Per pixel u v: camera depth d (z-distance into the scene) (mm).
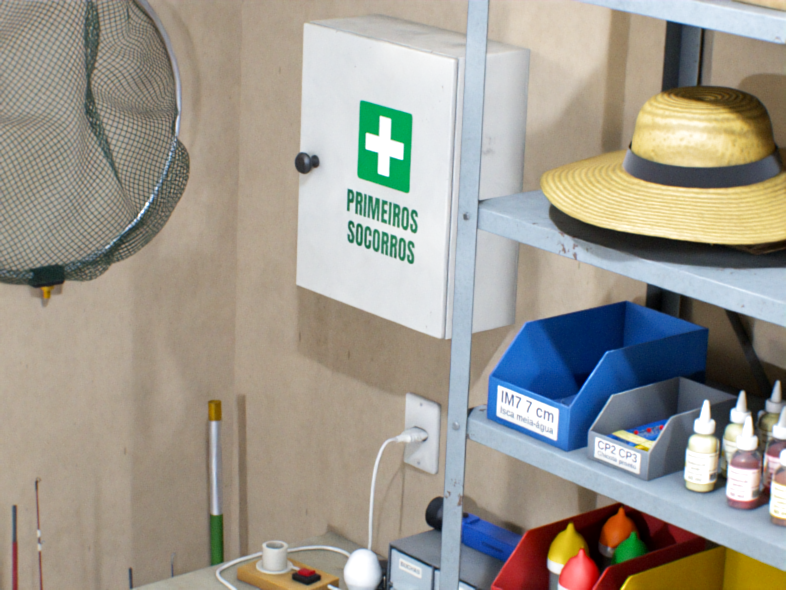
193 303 3961
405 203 3403
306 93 3540
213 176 3924
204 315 3984
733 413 2787
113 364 3879
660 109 2773
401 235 3421
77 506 3901
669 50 3118
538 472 3500
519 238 2857
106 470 3924
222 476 4099
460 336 2962
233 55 3891
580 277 3367
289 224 3873
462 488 3006
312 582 3643
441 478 3676
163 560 4055
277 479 4011
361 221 3487
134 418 3937
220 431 3960
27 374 3769
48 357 3788
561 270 3395
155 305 3908
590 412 2886
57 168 3549
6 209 3666
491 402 2972
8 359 3737
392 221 3431
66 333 3800
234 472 4106
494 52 3335
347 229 3515
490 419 2979
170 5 3781
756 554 2639
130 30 3674
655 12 2628
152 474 3992
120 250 3832
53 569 3899
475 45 2856
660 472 2802
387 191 3430
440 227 3352
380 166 3432
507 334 3505
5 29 3519
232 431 4089
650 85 3204
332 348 3837
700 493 2758
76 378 3836
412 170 3380
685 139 2740
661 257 2711
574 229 2819
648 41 3194
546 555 3081
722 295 2617
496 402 2965
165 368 3955
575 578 2947
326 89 3502
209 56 3858
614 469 2824
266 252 3934
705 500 2736
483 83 2857
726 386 3150
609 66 3257
